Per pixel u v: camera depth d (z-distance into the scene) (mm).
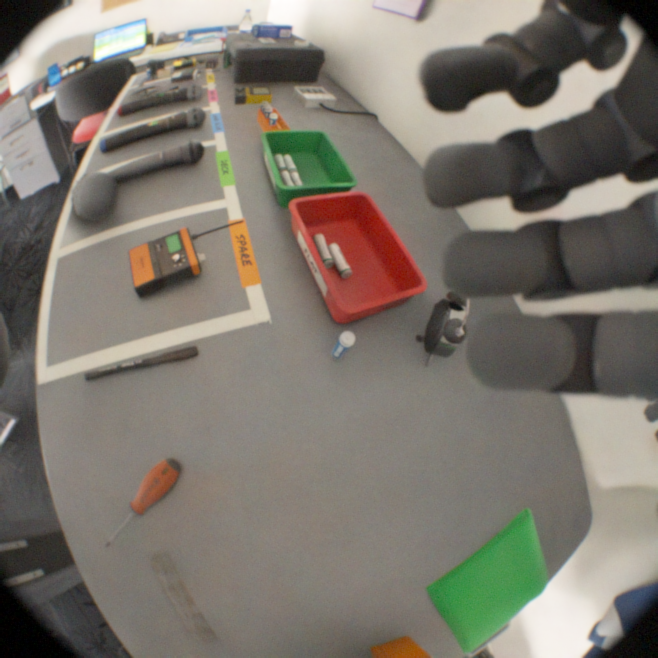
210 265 342
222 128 486
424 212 486
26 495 502
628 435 265
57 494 170
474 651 360
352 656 166
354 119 611
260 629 170
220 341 305
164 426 250
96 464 207
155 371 272
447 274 53
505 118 352
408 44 446
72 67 628
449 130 477
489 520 276
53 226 1039
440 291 410
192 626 150
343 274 363
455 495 285
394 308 377
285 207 404
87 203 282
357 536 246
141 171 370
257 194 414
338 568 225
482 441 322
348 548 238
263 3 1022
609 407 305
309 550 230
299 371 312
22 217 990
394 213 463
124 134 387
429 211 492
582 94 204
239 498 240
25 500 487
